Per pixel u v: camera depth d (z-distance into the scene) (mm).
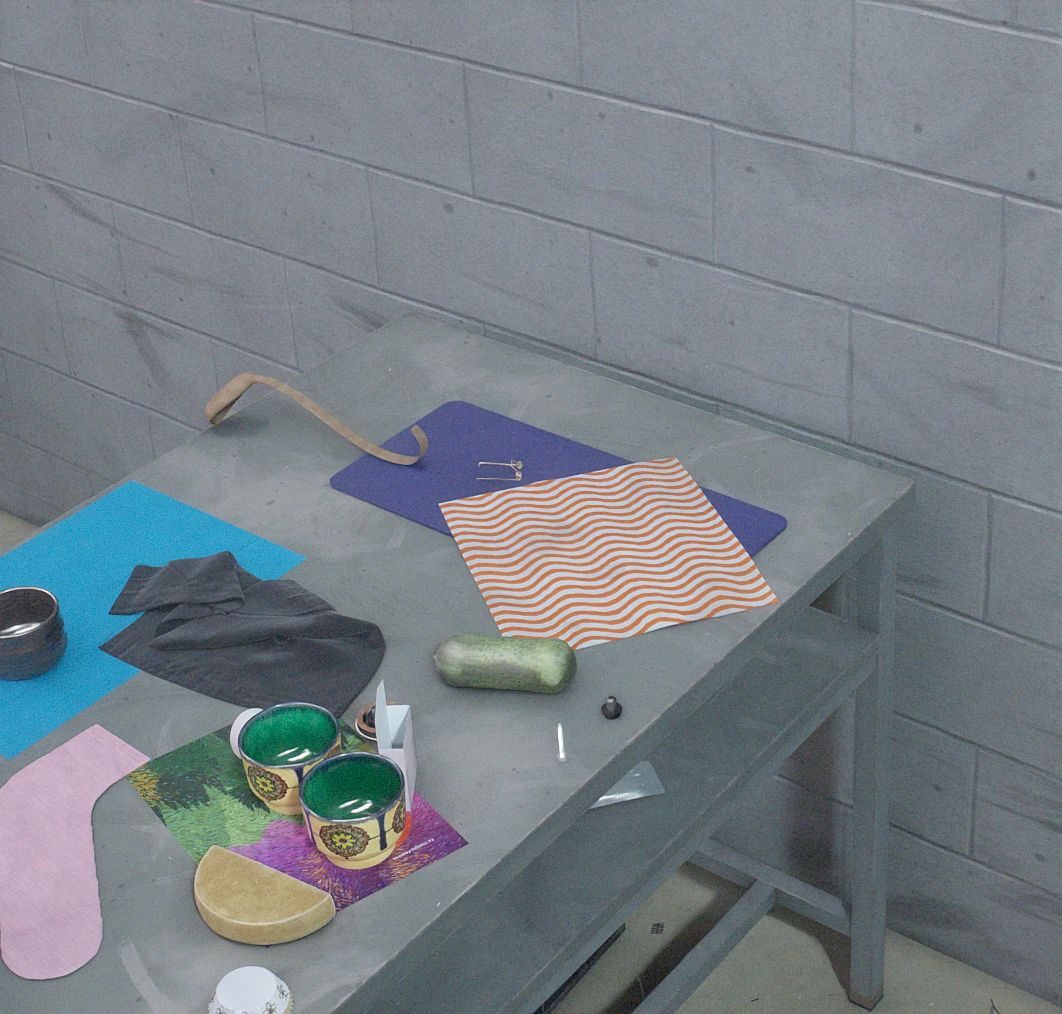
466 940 2017
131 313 3393
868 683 2496
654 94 2524
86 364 3539
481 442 2485
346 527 2332
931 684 2645
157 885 1817
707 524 2310
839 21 2317
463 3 2655
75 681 2086
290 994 1693
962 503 2493
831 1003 2763
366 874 1825
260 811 1903
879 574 2413
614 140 2594
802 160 2429
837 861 2892
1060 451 2374
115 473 3625
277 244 3085
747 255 2539
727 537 2286
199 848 1859
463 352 2697
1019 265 2305
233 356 3268
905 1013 2742
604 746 1978
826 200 2431
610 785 1971
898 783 2755
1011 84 2217
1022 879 2689
